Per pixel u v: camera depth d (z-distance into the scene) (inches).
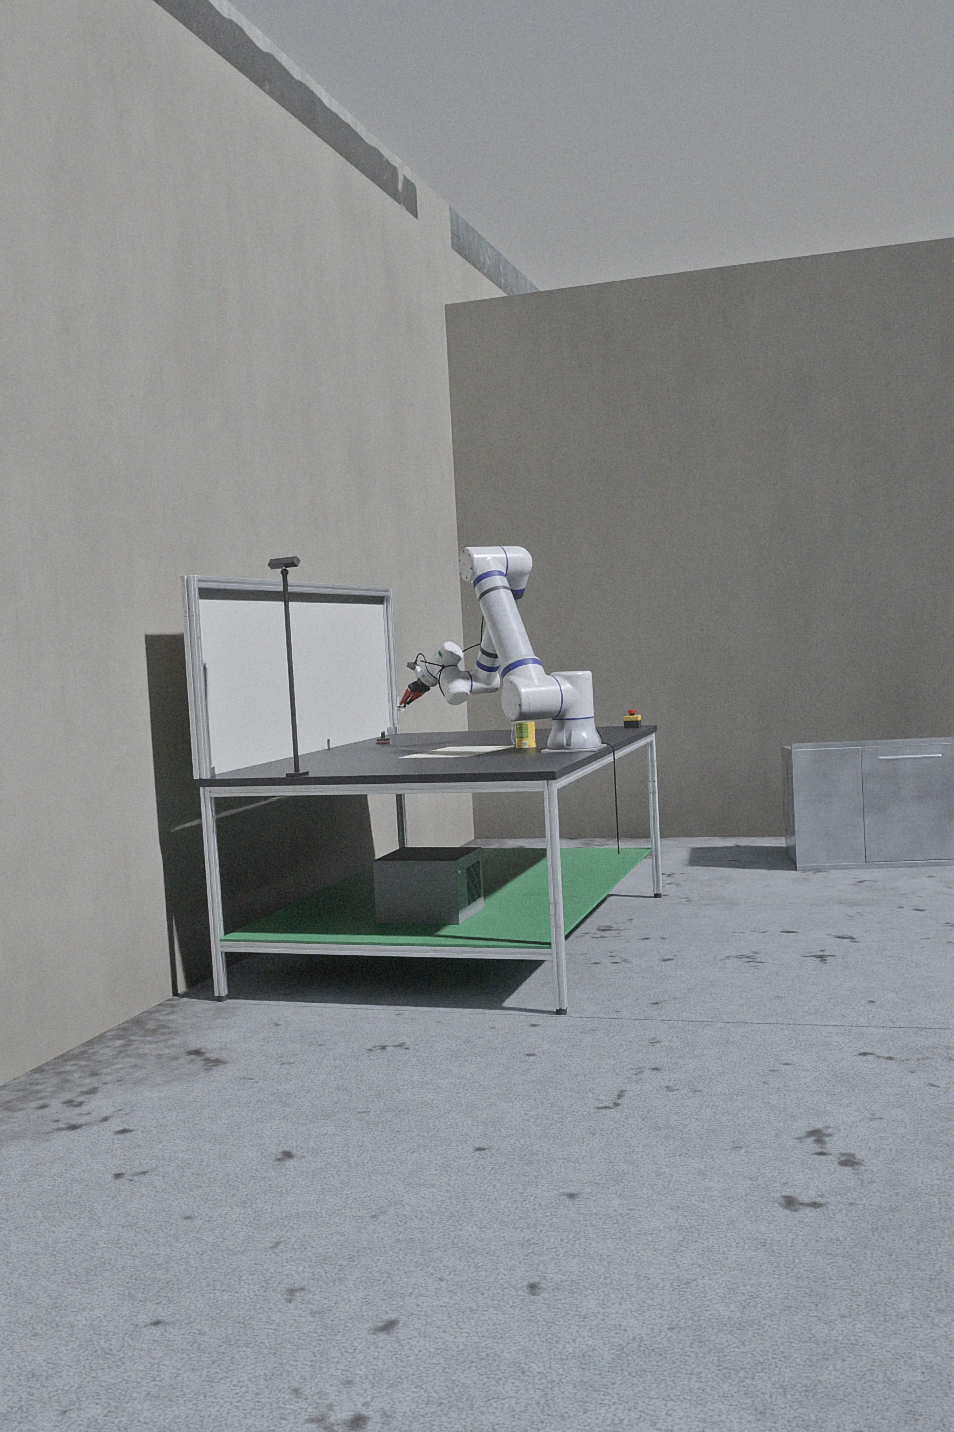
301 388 229.81
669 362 292.16
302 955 202.87
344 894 204.36
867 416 279.81
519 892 198.25
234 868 200.62
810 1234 99.62
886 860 247.13
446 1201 109.73
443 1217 106.63
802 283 281.94
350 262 253.12
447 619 301.61
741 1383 80.00
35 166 157.67
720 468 290.38
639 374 294.45
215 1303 93.90
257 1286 96.24
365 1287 95.32
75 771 162.27
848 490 282.18
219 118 203.41
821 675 286.82
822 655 286.44
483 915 182.95
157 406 183.61
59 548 160.61
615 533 298.81
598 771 304.08
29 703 153.95
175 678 186.01
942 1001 158.76
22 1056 150.03
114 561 172.14
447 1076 142.05
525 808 310.26
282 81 225.91
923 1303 88.09
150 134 183.53
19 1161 123.08
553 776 160.61
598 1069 141.57
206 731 176.46
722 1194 107.92
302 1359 85.71
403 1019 164.92
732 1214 104.03
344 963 196.24
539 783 161.64
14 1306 94.53
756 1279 93.13
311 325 234.70
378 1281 96.15
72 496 163.54
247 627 192.21
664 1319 88.38
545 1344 86.06
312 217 236.53
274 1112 133.52
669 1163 115.04
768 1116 124.78
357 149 258.39
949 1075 132.70
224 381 202.75
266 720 197.05
